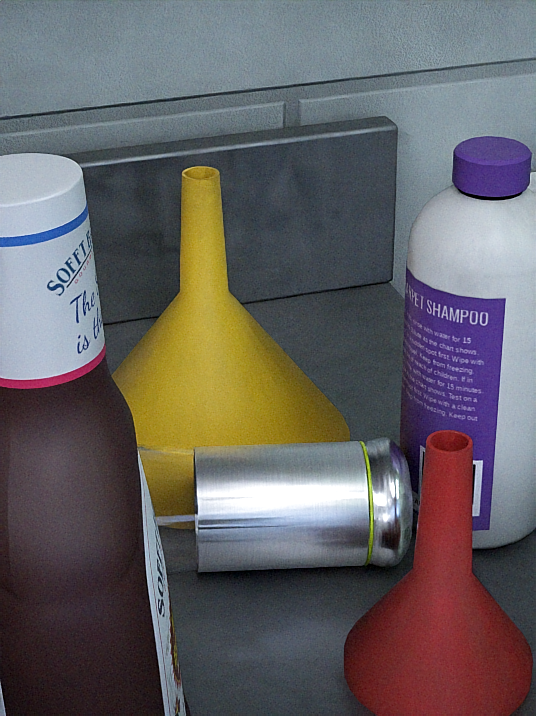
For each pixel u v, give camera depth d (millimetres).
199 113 889
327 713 606
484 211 635
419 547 595
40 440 472
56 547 465
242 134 886
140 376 734
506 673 602
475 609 600
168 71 872
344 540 659
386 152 903
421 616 597
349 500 656
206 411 718
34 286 452
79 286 461
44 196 443
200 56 873
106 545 469
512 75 941
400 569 688
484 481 678
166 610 506
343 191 906
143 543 484
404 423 694
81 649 471
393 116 928
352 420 802
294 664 632
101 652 474
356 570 688
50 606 468
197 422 718
